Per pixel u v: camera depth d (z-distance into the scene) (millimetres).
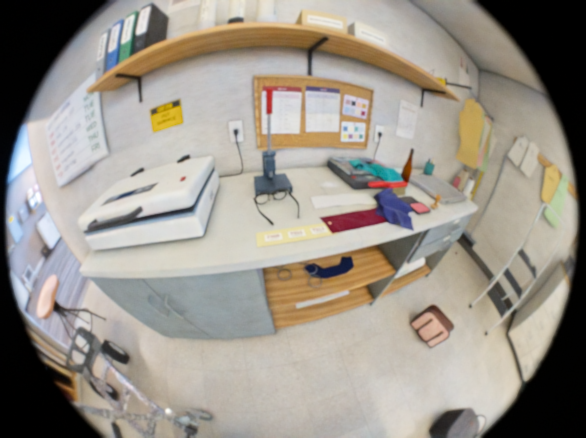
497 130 635
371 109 796
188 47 329
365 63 615
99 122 390
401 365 673
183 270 383
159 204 365
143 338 729
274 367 768
